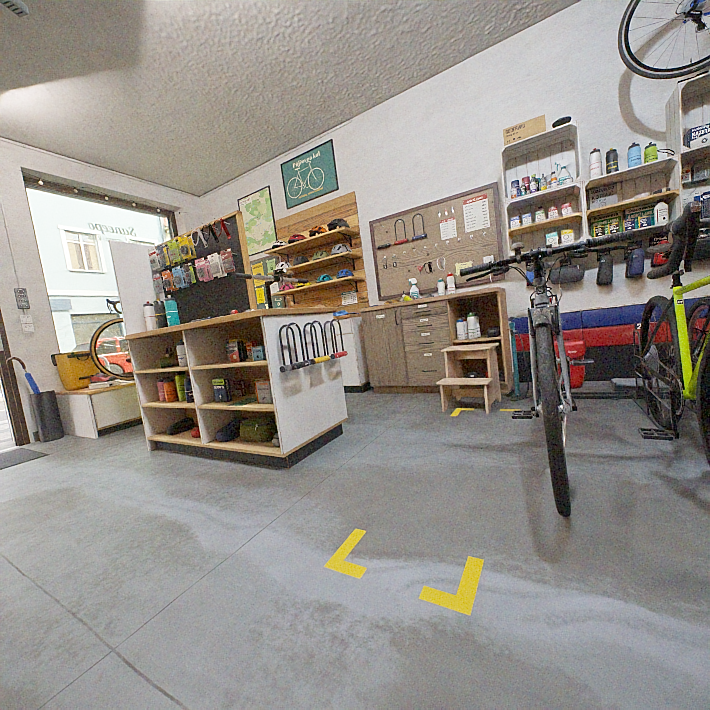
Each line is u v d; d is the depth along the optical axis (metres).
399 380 3.187
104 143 3.450
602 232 2.463
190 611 0.914
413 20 2.490
